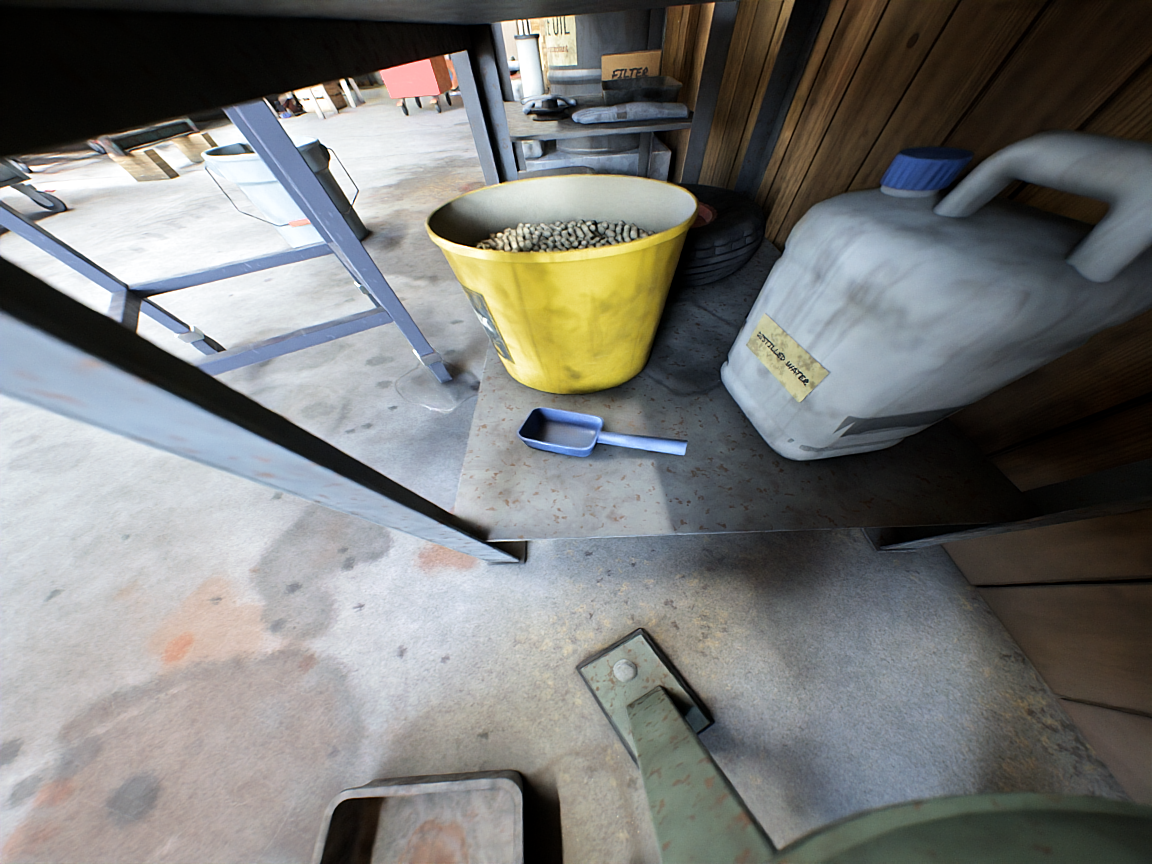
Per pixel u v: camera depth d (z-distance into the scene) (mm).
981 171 186
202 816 315
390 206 1460
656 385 429
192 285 662
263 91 154
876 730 326
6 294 82
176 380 115
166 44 117
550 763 324
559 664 374
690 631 387
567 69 1083
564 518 320
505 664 377
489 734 340
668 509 320
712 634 384
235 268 673
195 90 125
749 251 541
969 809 108
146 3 95
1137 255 152
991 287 164
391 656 388
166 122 115
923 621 380
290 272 1081
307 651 396
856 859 99
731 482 334
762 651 371
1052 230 187
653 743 233
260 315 914
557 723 342
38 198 1637
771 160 726
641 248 248
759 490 327
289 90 168
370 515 200
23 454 629
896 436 302
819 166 589
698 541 453
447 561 455
